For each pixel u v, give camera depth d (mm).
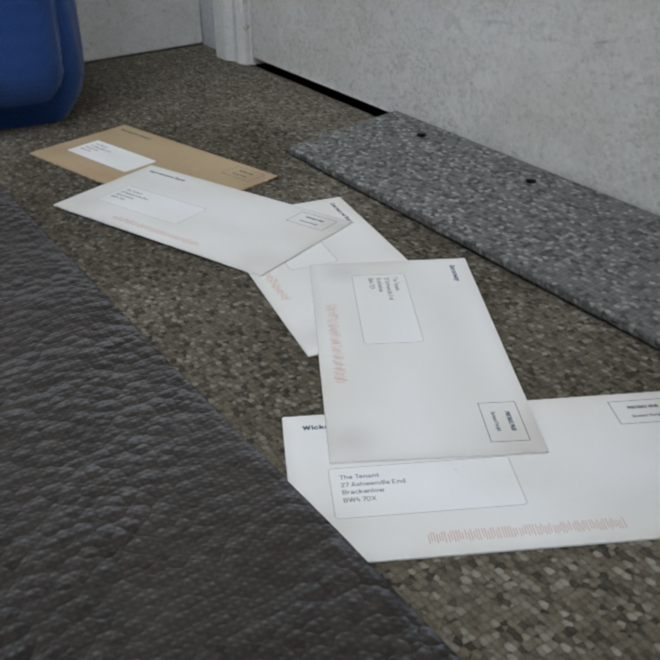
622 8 648
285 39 1040
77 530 404
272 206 729
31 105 910
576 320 572
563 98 718
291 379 519
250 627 356
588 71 690
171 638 353
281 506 414
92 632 355
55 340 545
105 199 746
